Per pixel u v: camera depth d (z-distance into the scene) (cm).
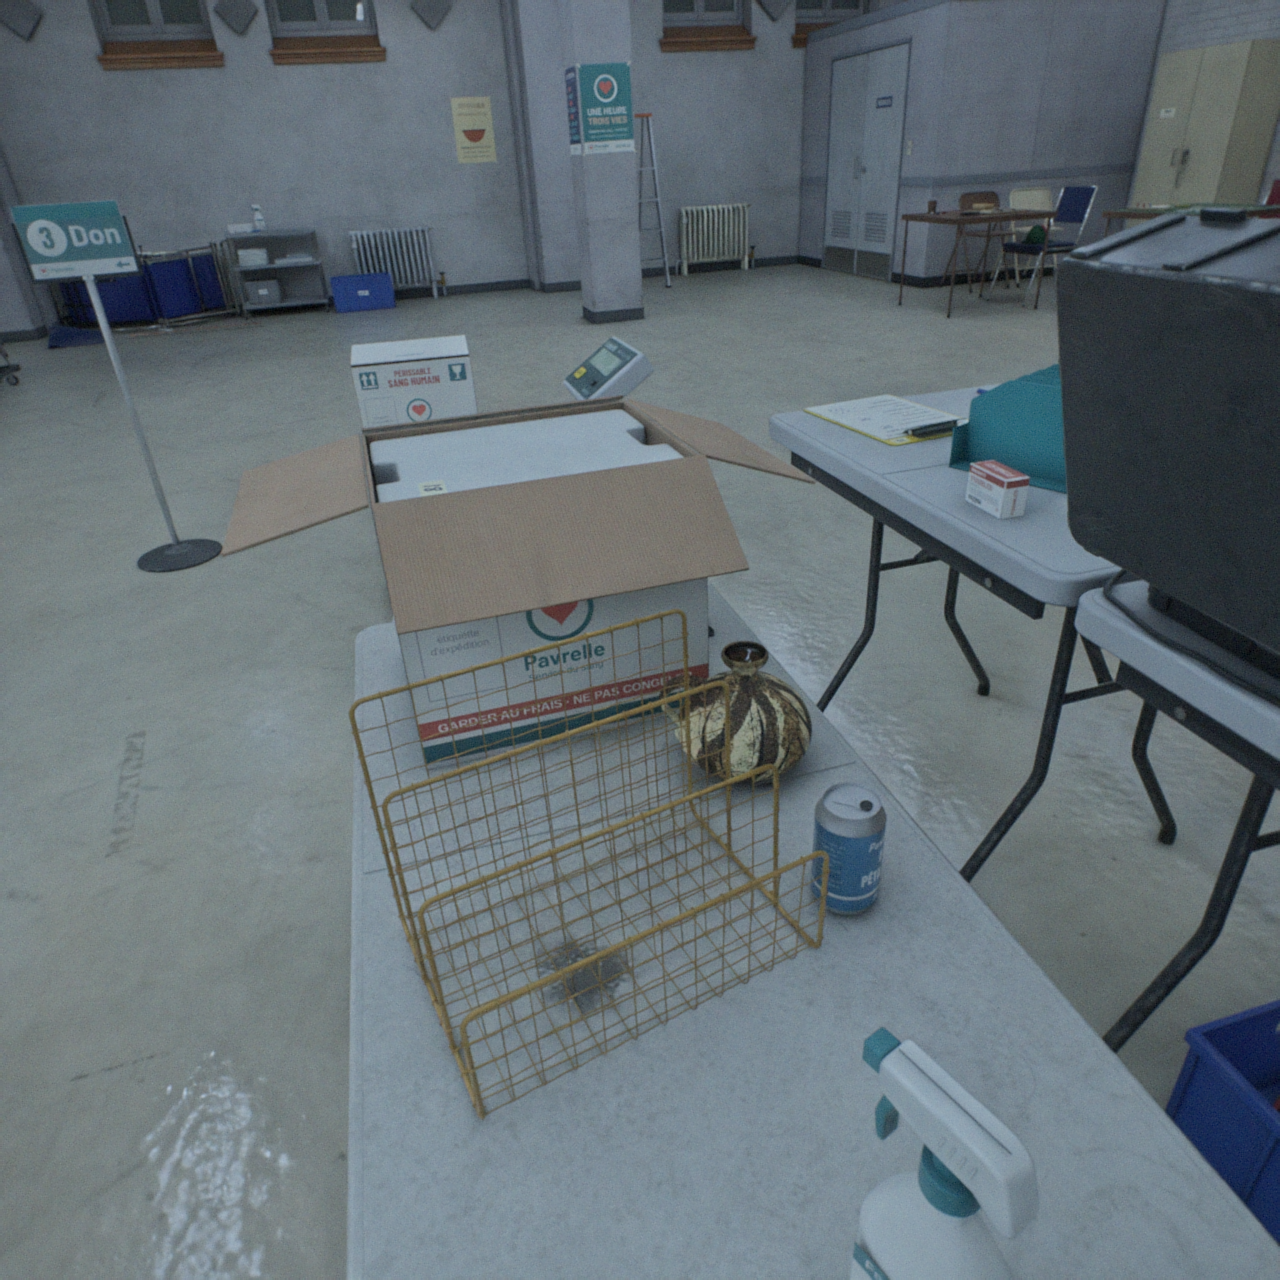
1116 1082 68.4
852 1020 74.4
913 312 724.9
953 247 831.5
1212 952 148.2
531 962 81.7
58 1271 113.9
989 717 211.9
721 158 1001.0
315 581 304.8
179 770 210.3
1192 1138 117.4
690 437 110.5
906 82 807.5
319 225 923.5
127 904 171.7
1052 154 816.6
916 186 822.4
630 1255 59.4
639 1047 73.2
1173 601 98.8
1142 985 143.3
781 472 106.4
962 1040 72.2
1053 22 762.6
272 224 911.6
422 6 856.9
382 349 287.7
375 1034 75.7
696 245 1019.1
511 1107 69.2
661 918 85.6
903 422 174.9
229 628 276.1
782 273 1002.8
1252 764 90.1
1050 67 779.9
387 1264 59.7
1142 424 78.6
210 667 254.4
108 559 333.3
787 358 590.7
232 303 934.3
